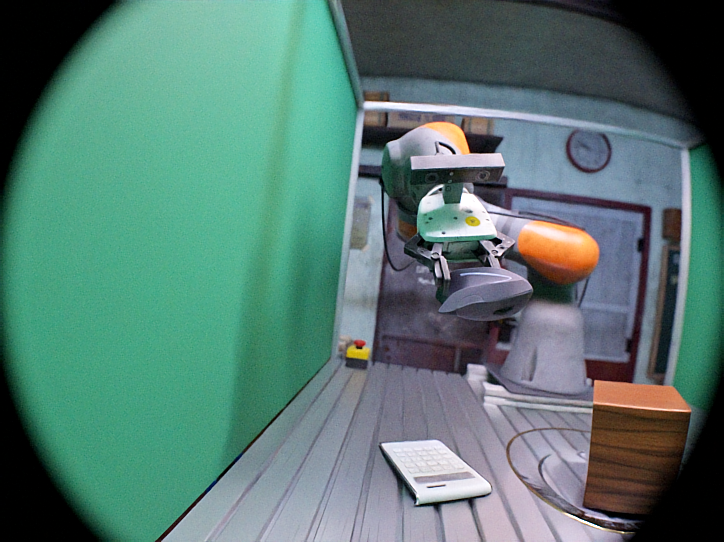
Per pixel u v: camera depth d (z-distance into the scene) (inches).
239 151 15.09
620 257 70.51
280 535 12.74
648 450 13.86
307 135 24.25
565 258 30.41
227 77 13.13
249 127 15.68
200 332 13.68
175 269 11.68
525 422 27.52
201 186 12.61
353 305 77.76
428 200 18.65
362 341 40.22
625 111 69.59
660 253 68.84
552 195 71.73
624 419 14.78
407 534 13.62
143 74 8.76
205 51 11.37
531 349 33.13
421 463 18.88
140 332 10.19
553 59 60.95
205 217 13.16
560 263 30.78
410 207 28.80
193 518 12.79
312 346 32.87
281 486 16.12
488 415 28.62
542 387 31.17
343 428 23.57
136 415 10.18
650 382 69.09
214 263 14.21
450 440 23.29
